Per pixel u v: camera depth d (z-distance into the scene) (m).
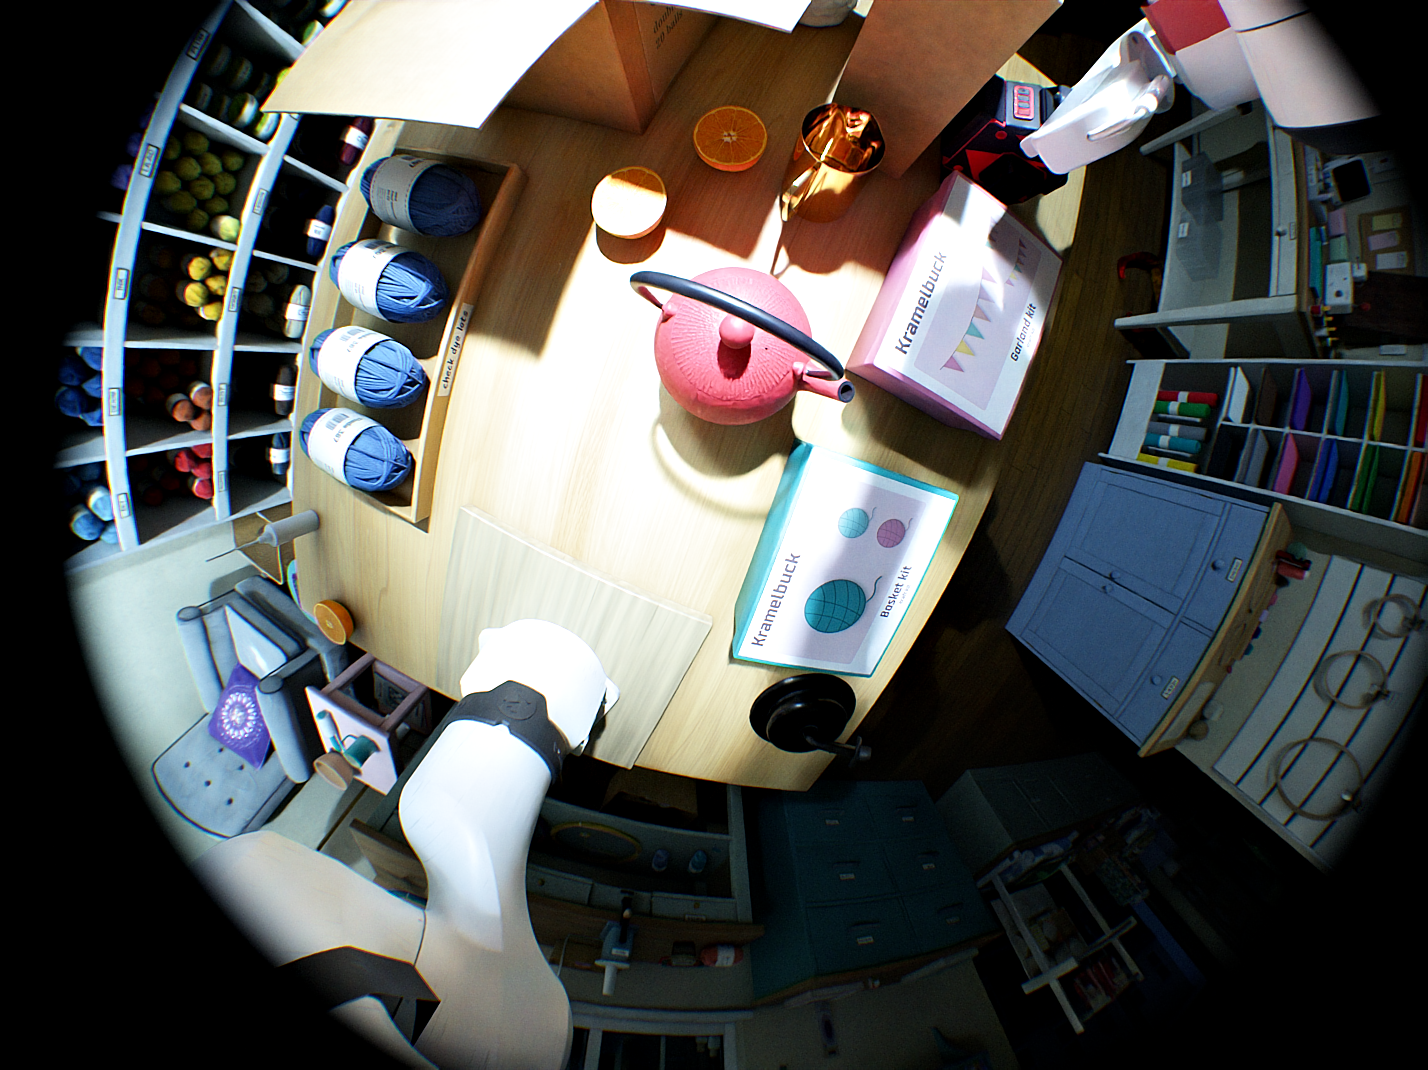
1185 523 0.829
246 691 0.585
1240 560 0.612
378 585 0.337
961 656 1.439
